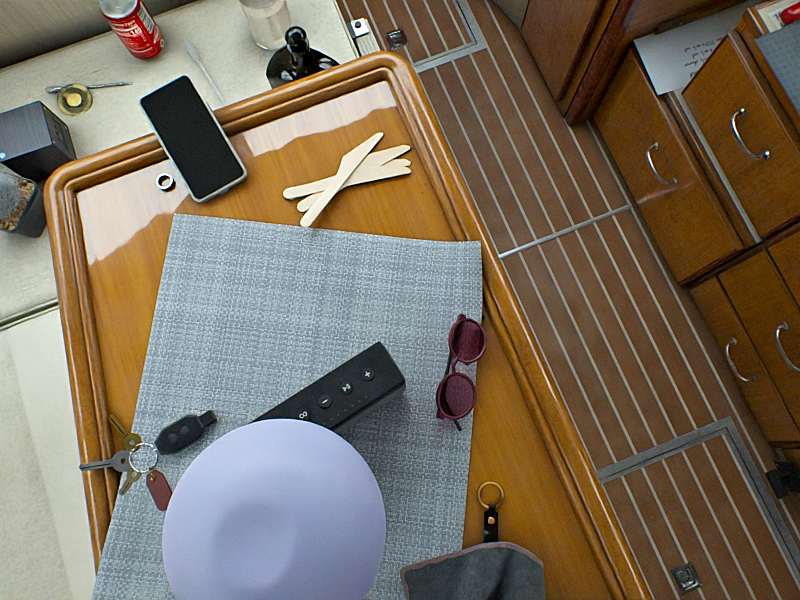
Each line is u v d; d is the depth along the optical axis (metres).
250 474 0.477
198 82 1.131
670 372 1.672
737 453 1.623
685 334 1.693
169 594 0.701
